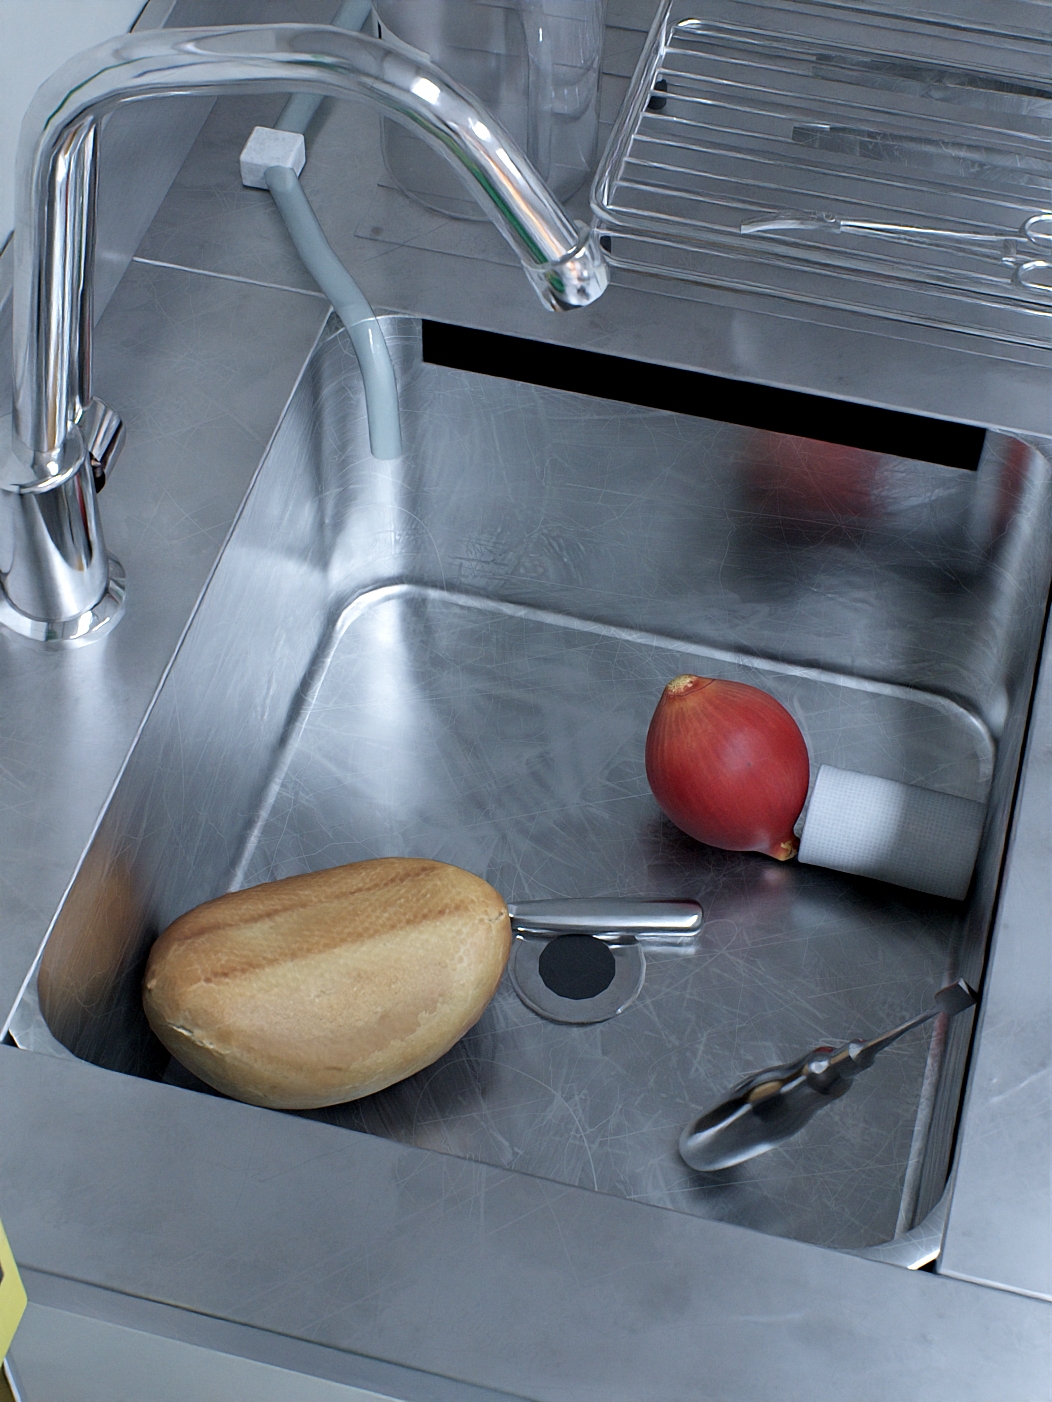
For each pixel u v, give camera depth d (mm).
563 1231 806
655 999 1068
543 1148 1024
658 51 1130
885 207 1070
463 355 1080
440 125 723
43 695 939
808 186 1122
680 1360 779
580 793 1135
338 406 1096
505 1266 798
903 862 1076
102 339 1057
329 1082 986
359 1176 817
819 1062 934
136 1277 794
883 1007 1067
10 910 879
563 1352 780
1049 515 1034
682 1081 1044
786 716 1083
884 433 1050
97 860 909
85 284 900
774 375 1048
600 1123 1032
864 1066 921
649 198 1116
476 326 1065
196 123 1131
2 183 964
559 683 1174
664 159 1132
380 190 1117
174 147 1109
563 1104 1037
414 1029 994
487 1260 799
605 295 1077
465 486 1146
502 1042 1055
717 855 1115
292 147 1109
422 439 1128
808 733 1158
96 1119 829
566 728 1158
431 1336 783
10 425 906
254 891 1015
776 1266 799
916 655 1154
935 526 1085
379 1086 1003
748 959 1081
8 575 933
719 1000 1069
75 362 921
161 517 995
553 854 1114
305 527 1104
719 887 1104
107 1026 967
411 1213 809
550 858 1113
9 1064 841
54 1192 812
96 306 1055
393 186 1117
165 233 1098
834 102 1113
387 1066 993
